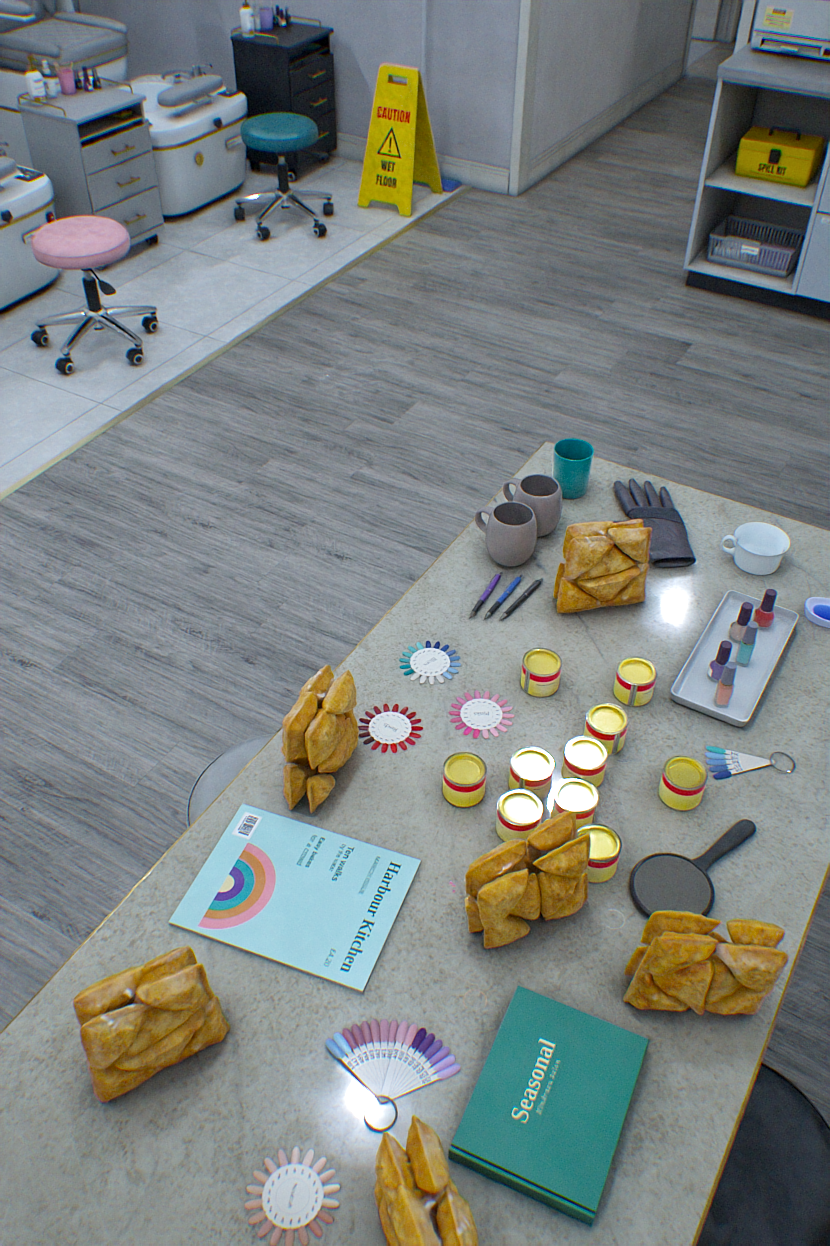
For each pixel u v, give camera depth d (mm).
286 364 4092
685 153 5866
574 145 5778
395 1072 1270
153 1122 1228
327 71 5356
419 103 5028
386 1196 1044
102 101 4400
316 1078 1268
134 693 2800
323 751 1484
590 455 2117
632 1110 1245
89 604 3057
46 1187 1175
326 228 4955
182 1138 1215
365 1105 1240
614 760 1637
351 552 3247
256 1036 1305
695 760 1571
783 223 4778
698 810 1568
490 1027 1317
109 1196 1169
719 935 1278
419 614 1879
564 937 1411
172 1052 1225
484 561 1990
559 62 5302
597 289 4604
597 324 4365
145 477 3526
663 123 6235
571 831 1363
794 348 4235
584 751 1590
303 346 4198
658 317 4418
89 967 1371
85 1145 1208
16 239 4237
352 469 3575
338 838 1517
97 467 3566
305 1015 1326
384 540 3293
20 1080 1262
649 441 3723
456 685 1751
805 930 1423
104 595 3087
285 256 4815
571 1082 1245
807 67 3974
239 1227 1148
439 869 1487
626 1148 1213
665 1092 1261
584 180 5549
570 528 1802
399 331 4300
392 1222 1061
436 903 1447
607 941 1407
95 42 5055
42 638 2951
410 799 1577
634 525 1821
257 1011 1329
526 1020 1301
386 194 5168
